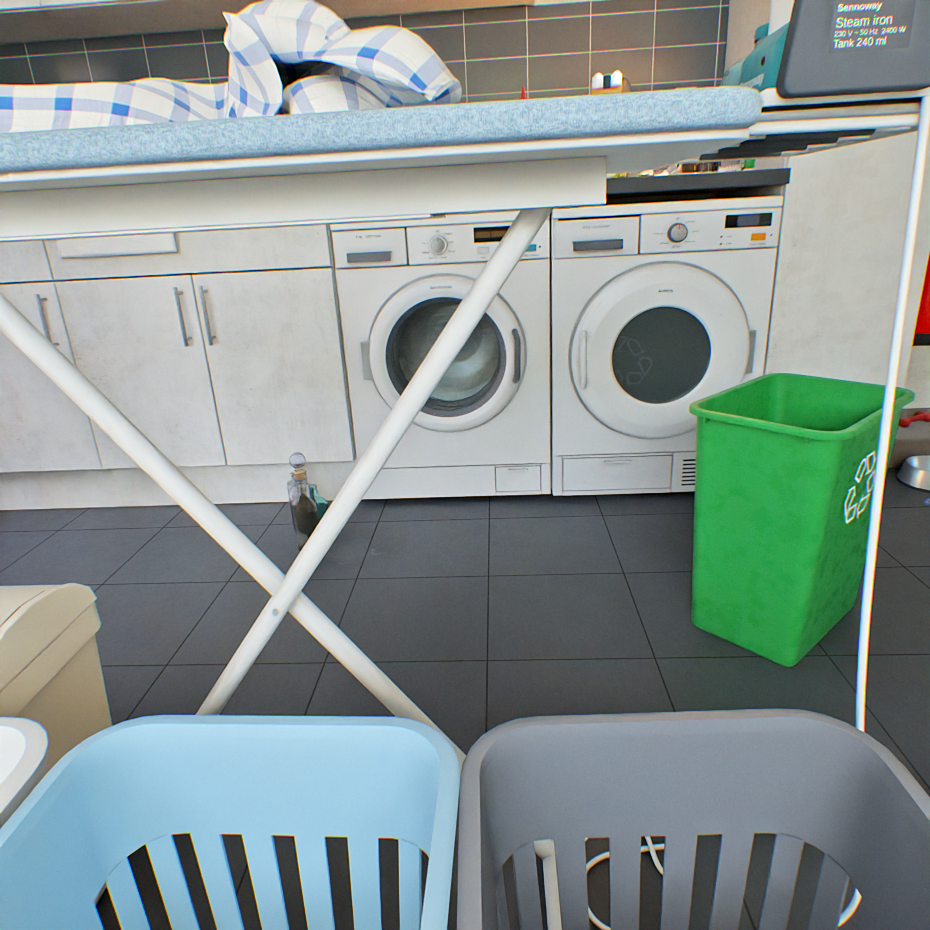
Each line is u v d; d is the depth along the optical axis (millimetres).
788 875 585
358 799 585
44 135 457
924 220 1774
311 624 794
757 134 477
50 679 872
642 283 1819
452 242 1852
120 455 2123
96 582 1761
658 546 1789
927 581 1559
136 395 2049
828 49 441
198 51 2232
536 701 1241
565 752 558
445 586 1650
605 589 1598
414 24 2177
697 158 690
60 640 894
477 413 1983
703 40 2156
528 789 568
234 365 2001
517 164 534
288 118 446
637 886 600
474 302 626
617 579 1639
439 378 658
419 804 569
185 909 632
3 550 1976
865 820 518
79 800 546
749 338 1872
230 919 639
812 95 456
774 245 1803
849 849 537
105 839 571
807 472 1142
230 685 798
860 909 523
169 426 2080
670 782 566
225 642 1472
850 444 1146
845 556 1316
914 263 1813
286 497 2205
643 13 2137
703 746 555
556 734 554
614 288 1831
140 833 597
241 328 1960
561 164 533
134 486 2216
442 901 414
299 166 481
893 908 484
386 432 676
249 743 575
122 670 1395
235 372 2009
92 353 2008
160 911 892
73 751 551
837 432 1092
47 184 515
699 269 1847
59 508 2266
